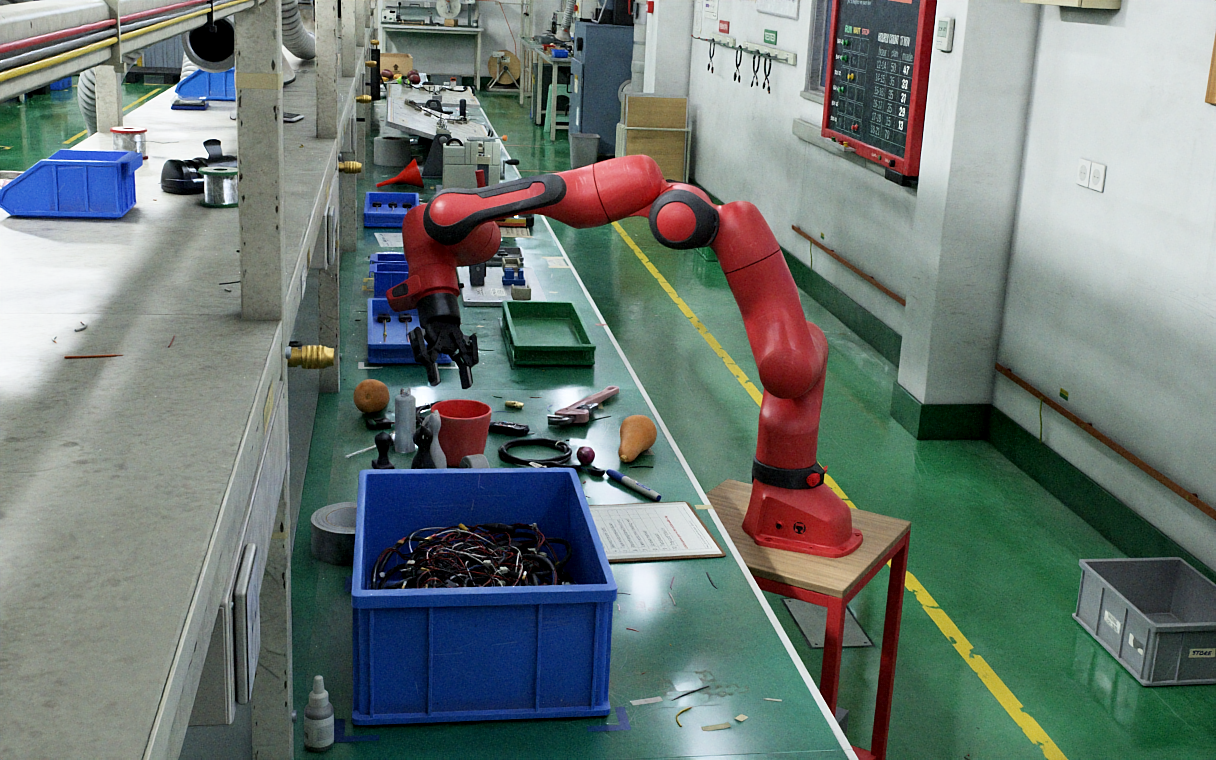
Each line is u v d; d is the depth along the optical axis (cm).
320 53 263.2
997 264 509.7
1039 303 486.1
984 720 326.2
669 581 202.4
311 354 148.4
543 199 244.5
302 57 431.7
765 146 843.0
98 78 258.1
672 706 168.2
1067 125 466.4
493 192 245.6
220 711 91.4
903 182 587.1
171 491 91.5
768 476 254.0
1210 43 385.1
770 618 192.4
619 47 1166.5
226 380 115.4
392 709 160.6
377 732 159.4
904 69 588.3
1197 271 390.9
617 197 246.4
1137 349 422.2
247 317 134.4
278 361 132.7
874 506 454.9
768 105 836.7
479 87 1794.1
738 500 275.1
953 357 516.9
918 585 397.0
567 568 197.5
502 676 161.7
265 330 131.1
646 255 832.5
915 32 576.1
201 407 108.4
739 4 907.4
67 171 176.9
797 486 252.8
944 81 501.2
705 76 1005.0
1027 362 495.1
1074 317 461.1
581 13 1199.0
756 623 190.7
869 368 615.4
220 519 87.4
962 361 518.0
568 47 1405.2
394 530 194.0
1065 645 365.4
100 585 77.7
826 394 574.0
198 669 77.9
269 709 145.8
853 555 251.7
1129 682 347.6
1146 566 380.1
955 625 373.4
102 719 64.3
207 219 182.7
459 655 160.1
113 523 86.0
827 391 578.3
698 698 170.4
